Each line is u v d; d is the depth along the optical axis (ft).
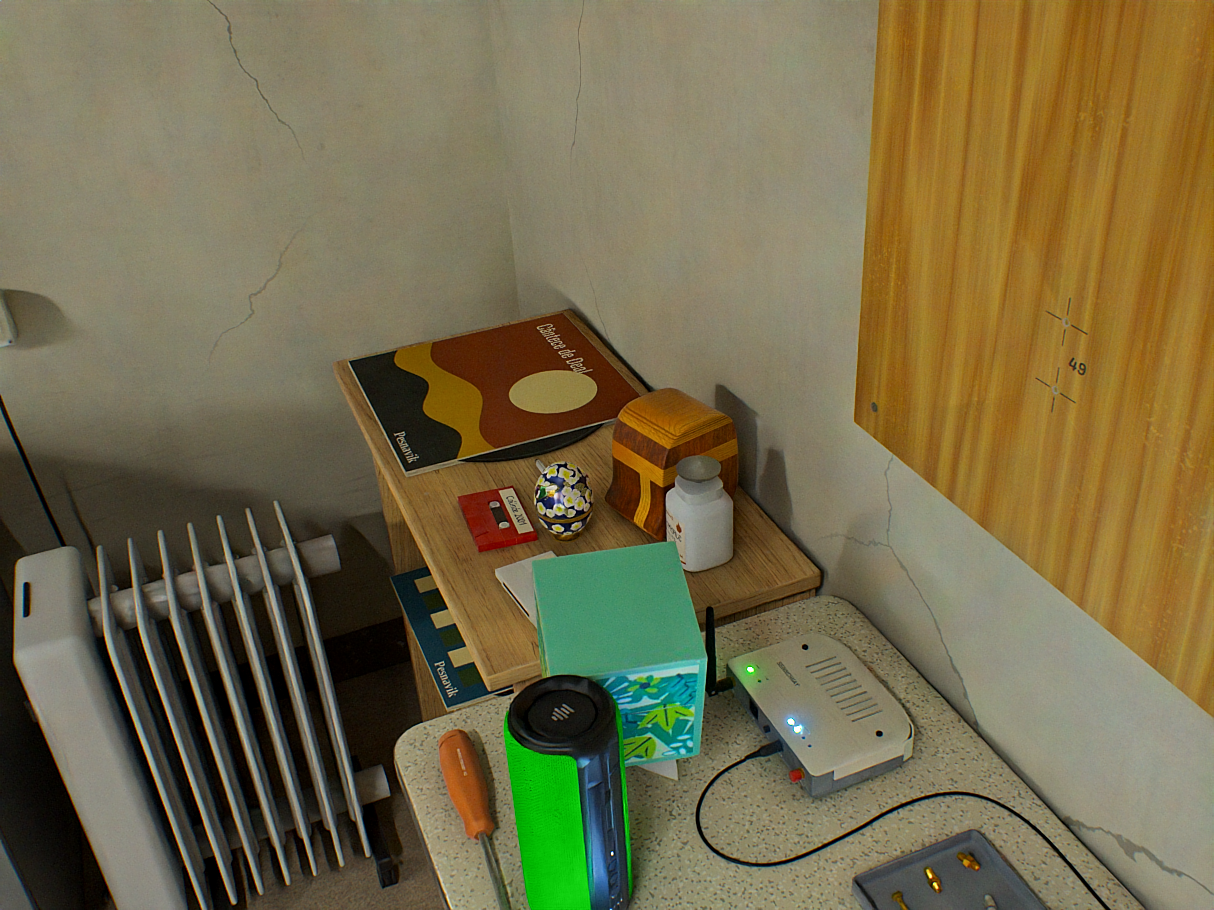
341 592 7.184
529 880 2.759
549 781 2.513
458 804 3.101
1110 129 2.262
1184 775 2.606
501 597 3.909
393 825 6.507
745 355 4.140
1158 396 2.318
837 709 3.253
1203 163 2.084
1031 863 2.919
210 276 5.983
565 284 5.834
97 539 6.422
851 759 3.099
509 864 3.005
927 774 3.175
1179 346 2.238
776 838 3.026
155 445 6.295
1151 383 2.327
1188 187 2.127
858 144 3.169
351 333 6.417
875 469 3.510
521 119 5.829
